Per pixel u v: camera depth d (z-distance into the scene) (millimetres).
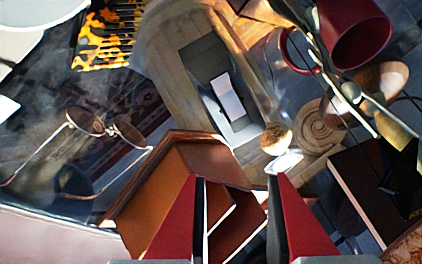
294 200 136
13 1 451
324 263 109
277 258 126
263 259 1296
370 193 1040
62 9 452
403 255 703
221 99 726
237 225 865
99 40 636
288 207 133
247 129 783
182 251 120
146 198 867
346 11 647
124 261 111
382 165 1071
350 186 1048
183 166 815
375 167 1069
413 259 699
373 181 1053
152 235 853
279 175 146
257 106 775
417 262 697
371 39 706
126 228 897
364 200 1033
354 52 713
